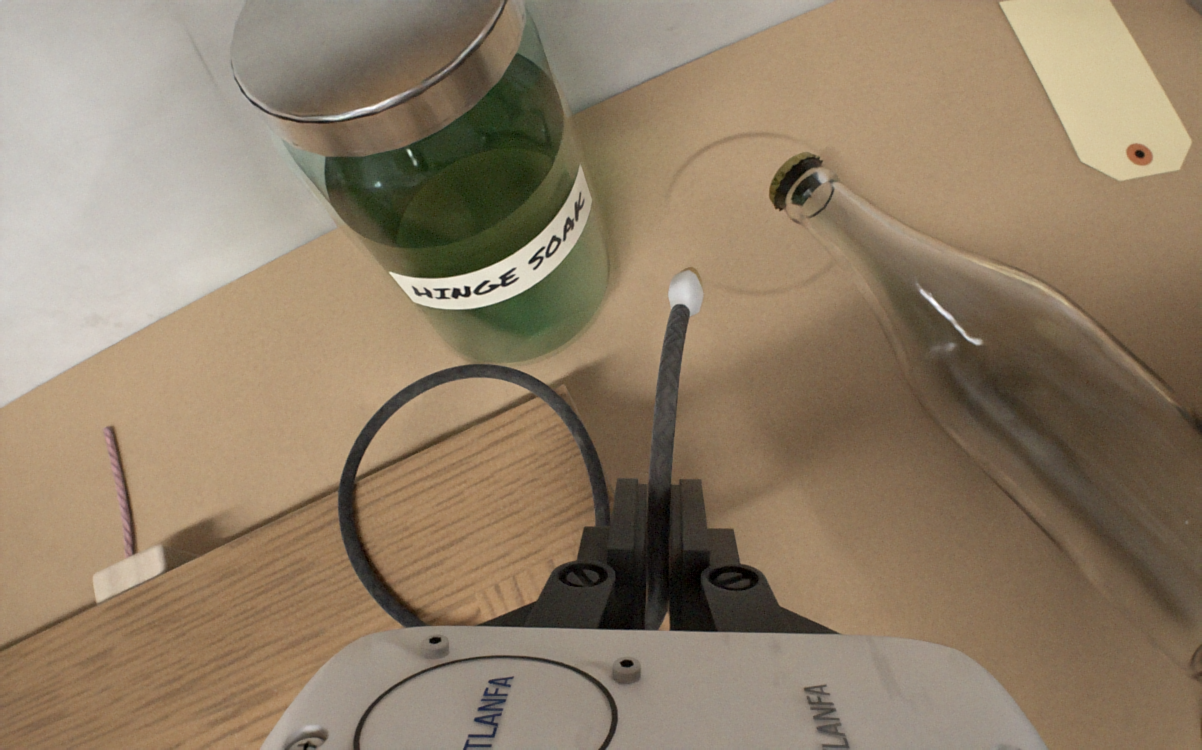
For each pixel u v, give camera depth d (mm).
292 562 284
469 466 286
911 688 99
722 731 89
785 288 353
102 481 378
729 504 323
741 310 353
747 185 375
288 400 375
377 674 104
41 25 253
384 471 291
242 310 400
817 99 387
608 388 350
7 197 304
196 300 408
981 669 104
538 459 283
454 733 90
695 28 392
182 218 359
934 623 292
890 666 104
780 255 359
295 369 381
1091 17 378
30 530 375
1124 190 342
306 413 371
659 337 355
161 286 390
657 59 401
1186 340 313
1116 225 337
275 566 285
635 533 161
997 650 285
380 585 271
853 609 300
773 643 112
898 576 301
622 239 376
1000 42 383
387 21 215
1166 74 360
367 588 271
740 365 343
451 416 358
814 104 386
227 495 363
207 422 379
